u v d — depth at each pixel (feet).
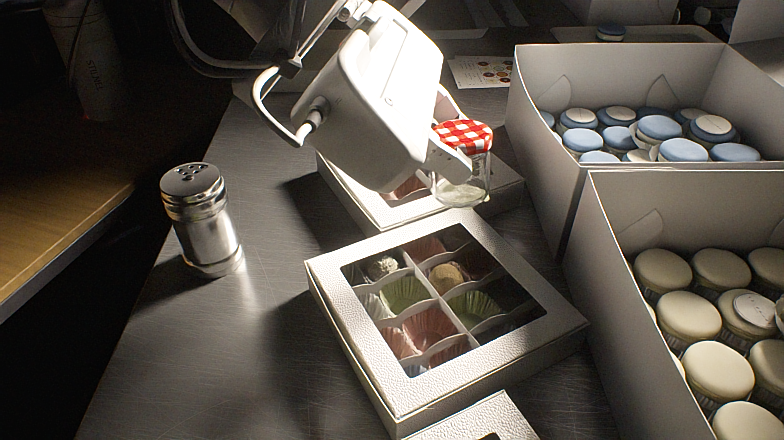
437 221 1.544
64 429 4.259
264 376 1.278
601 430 1.160
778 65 1.812
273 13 1.008
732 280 1.379
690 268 1.420
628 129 1.990
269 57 0.936
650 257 1.448
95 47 2.774
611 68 2.056
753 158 1.650
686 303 1.316
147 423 1.183
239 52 5.745
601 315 1.235
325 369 1.292
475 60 2.727
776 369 1.163
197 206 1.361
